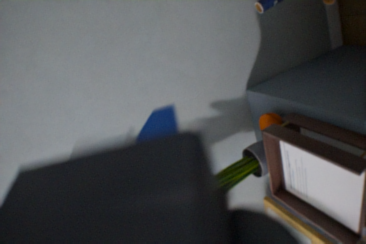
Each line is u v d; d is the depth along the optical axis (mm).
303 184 694
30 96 653
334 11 1076
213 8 826
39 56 637
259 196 1168
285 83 888
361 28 1022
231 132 993
